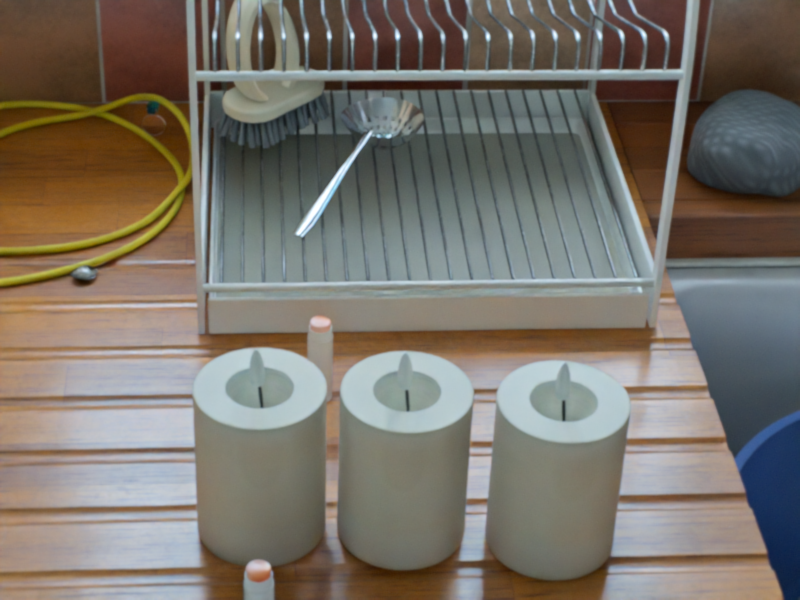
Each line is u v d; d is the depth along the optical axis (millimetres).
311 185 1330
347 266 1181
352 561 997
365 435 946
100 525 1014
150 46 1401
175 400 1115
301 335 1176
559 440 933
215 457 954
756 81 1460
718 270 1337
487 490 1051
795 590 1344
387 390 982
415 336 1179
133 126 1392
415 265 1245
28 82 1412
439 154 1376
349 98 1376
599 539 983
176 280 1224
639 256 1226
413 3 1396
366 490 966
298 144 1313
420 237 1275
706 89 1461
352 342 1171
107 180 1333
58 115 1403
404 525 972
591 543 980
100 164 1352
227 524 976
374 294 1213
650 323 1196
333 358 1156
